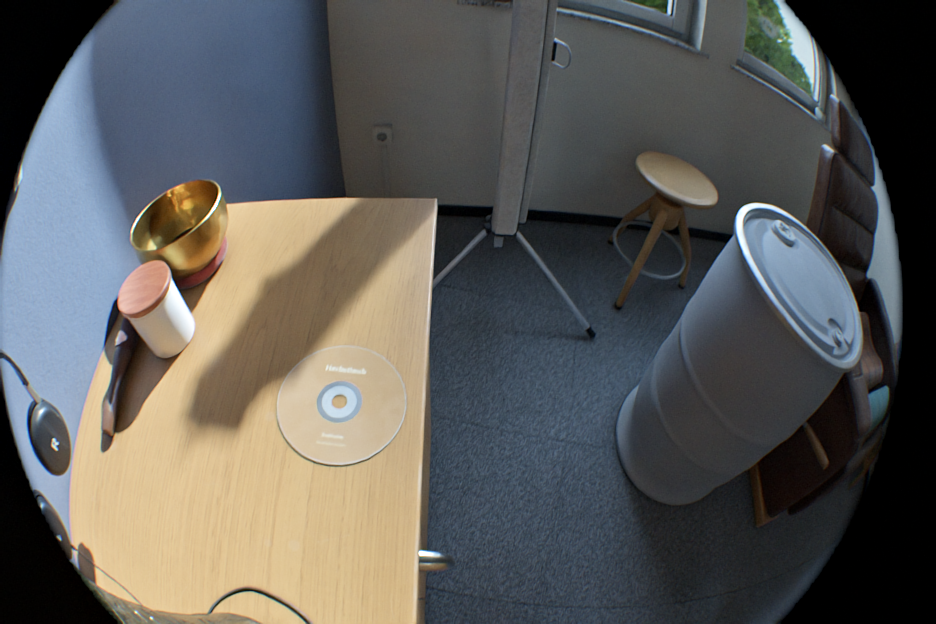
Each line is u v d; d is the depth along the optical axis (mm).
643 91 1289
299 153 1110
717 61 1100
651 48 1138
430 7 1106
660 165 1250
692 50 1072
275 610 235
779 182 1474
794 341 510
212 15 481
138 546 239
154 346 360
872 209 678
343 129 1484
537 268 1616
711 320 712
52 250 262
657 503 1025
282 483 310
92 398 332
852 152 603
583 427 1197
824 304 539
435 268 1599
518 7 699
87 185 314
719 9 896
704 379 734
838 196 722
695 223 1757
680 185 1178
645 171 1210
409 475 323
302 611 239
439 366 1327
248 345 397
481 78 1321
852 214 748
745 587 760
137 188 432
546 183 1664
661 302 1527
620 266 1645
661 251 1724
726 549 883
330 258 478
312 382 373
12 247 165
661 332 1432
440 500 1054
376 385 374
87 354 343
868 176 621
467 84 1342
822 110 1036
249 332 407
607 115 1395
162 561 238
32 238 214
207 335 402
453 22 1151
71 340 310
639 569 896
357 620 240
